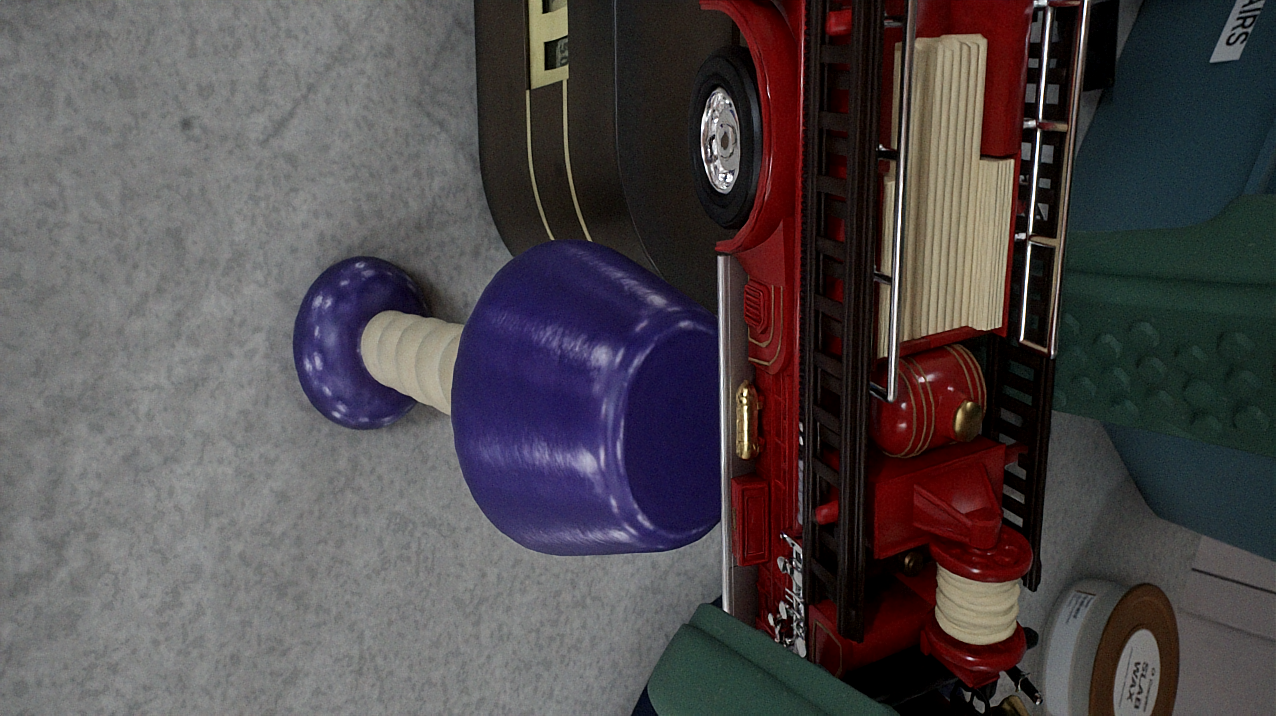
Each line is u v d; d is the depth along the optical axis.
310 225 0.258
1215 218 0.097
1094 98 0.478
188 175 0.240
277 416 0.258
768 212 0.101
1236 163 0.394
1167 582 0.565
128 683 0.243
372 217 0.268
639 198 0.218
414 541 0.284
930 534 0.098
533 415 0.133
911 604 0.105
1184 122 0.426
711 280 0.233
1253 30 0.425
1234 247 0.093
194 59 0.239
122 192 0.232
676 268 0.226
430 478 0.285
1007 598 0.094
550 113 0.240
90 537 0.235
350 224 0.264
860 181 0.085
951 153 0.095
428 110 0.275
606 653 0.330
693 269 0.230
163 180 0.237
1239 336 0.090
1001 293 0.099
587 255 0.147
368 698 0.280
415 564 0.285
